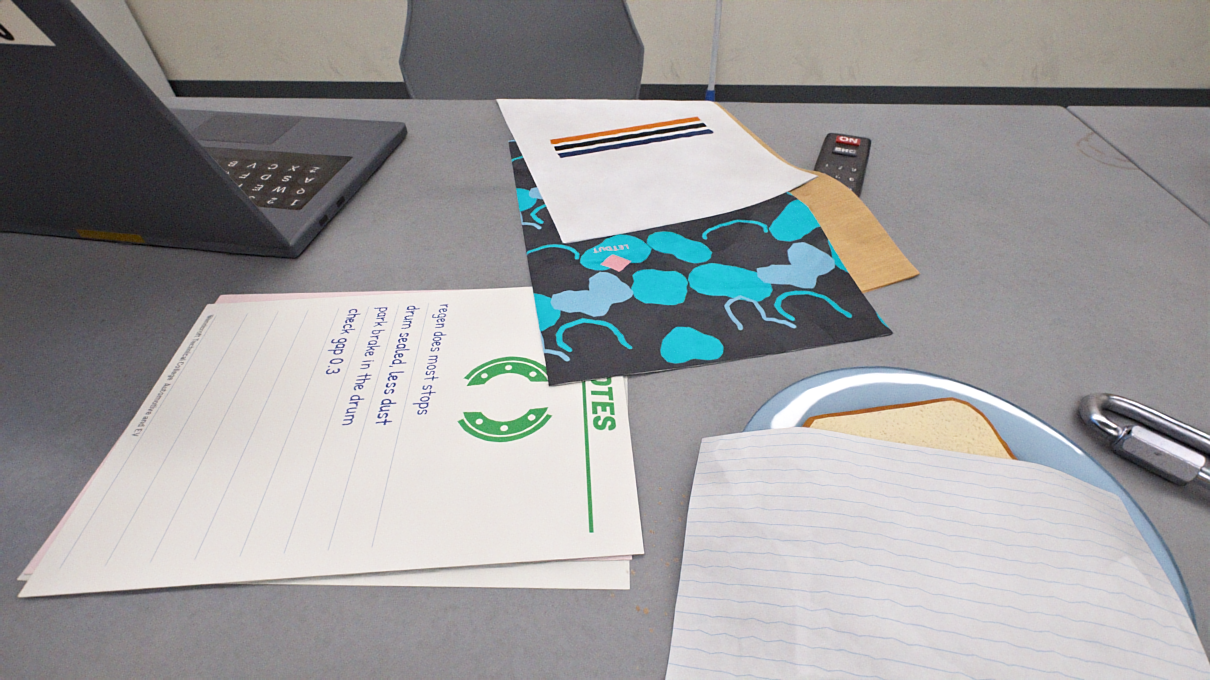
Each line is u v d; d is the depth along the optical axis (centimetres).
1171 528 28.8
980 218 48.8
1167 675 22.0
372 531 29.0
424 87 100.9
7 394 36.2
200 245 46.0
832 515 25.8
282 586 27.4
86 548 28.6
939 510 25.9
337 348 38.3
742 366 37.1
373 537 28.7
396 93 242.3
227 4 221.5
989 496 26.3
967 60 220.6
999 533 25.1
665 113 63.7
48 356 38.6
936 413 29.8
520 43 100.7
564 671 24.6
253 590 27.2
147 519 29.7
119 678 24.6
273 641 25.6
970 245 46.1
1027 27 211.5
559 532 28.8
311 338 39.1
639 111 64.1
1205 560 27.7
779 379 36.2
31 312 41.8
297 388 35.9
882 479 27.0
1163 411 34.0
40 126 35.7
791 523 26.2
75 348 39.1
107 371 37.5
